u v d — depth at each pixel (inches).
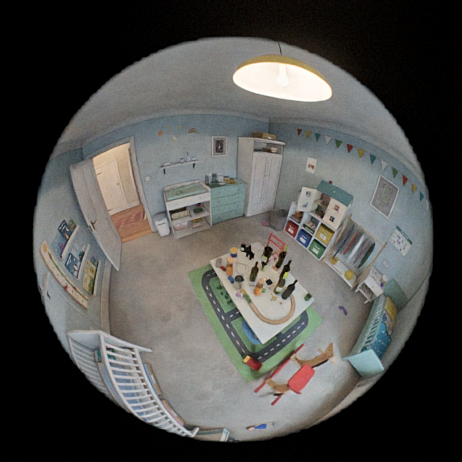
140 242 96.04
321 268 82.29
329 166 69.49
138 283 67.90
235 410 22.05
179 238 101.81
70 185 29.19
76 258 33.85
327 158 67.99
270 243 101.15
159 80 16.29
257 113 78.30
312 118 56.54
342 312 55.23
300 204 82.33
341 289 67.59
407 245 28.52
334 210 67.19
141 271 74.99
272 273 56.42
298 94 13.35
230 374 37.32
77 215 39.55
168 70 11.85
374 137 27.44
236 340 49.95
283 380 33.21
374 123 15.23
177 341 47.02
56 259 17.57
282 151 99.86
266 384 32.73
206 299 65.62
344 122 37.04
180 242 98.36
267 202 126.97
